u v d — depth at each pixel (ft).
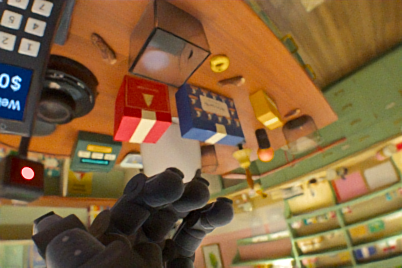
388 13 4.430
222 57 1.135
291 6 4.049
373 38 5.279
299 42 5.083
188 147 1.560
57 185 5.023
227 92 1.489
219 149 2.478
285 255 8.395
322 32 4.859
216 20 0.938
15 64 0.496
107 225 0.270
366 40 5.328
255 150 2.798
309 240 7.349
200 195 0.323
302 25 4.574
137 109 1.056
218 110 1.386
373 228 6.016
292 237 7.870
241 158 2.652
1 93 0.483
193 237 0.357
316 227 7.881
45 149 1.636
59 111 0.978
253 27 1.013
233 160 2.994
